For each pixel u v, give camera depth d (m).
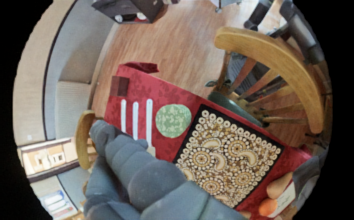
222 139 0.274
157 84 0.338
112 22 1.237
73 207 0.801
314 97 0.105
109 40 1.390
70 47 0.881
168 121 0.243
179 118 0.234
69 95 1.108
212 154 0.285
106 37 1.320
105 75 1.489
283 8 0.104
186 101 0.308
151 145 0.357
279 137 0.733
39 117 0.738
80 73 1.232
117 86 0.336
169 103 0.327
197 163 0.302
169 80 1.111
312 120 0.134
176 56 1.068
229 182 0.267
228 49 0.239
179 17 1.019
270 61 0.182
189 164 0.311
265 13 0.243
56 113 0.969
